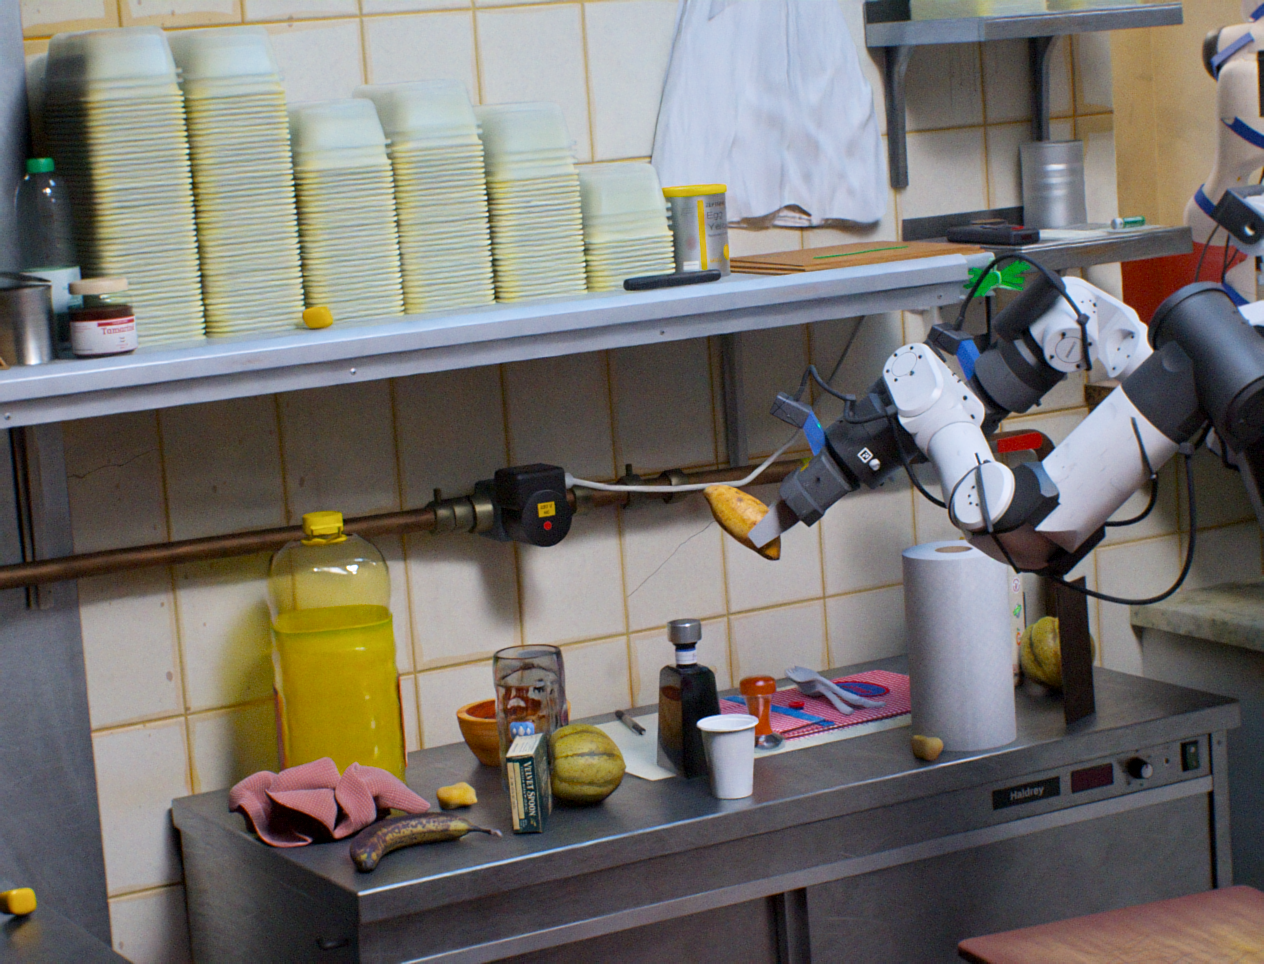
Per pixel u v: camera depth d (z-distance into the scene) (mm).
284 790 3397
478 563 3828
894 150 4068
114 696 3605
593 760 3423
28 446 3498
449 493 3798
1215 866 3784
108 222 3346
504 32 3775
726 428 3989
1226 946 2590
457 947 3268
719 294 3588
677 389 3947
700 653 4003
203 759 3669
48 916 2952
